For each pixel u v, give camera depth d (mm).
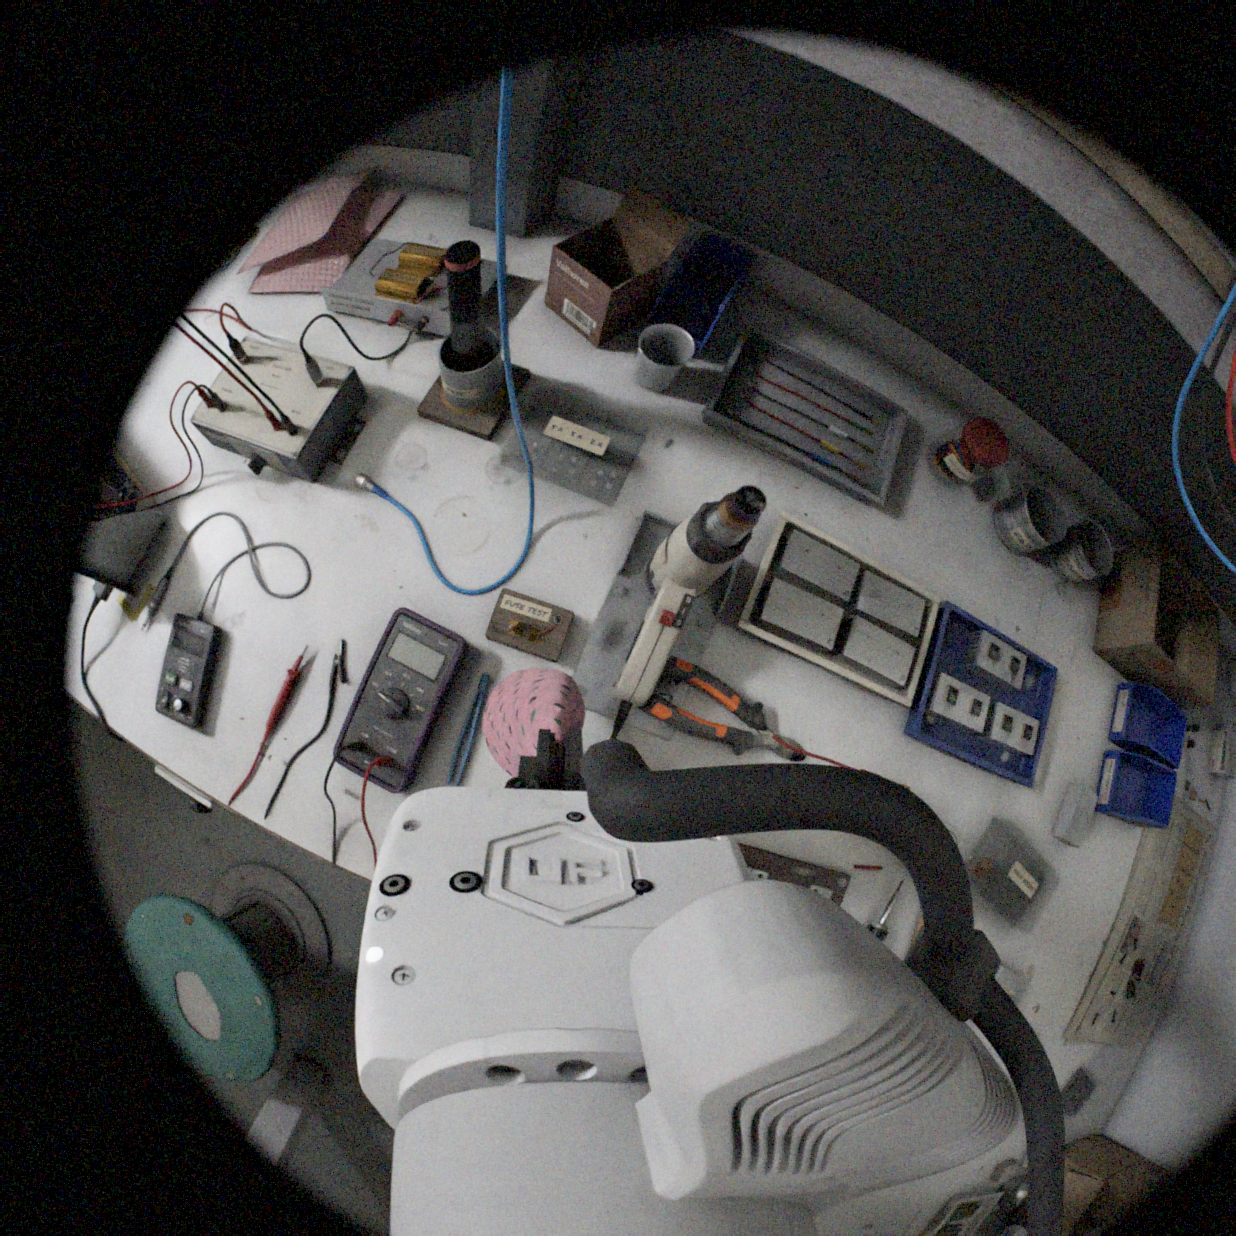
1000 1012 76
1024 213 425
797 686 683
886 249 566
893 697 689
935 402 790
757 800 58
